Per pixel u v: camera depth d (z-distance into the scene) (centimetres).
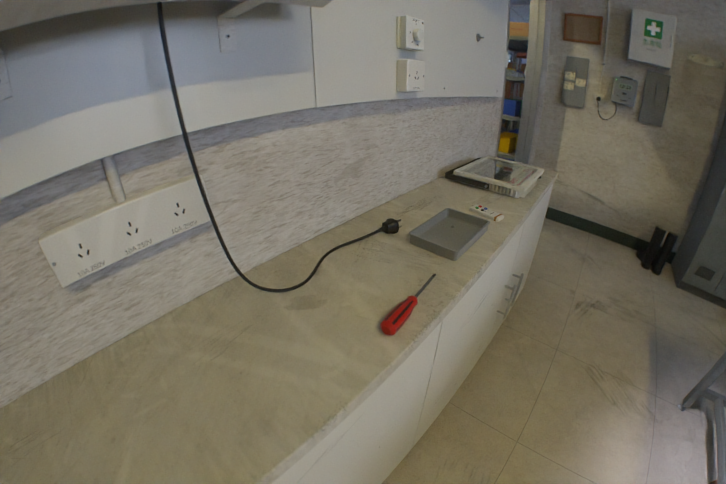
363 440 51.2
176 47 34.4
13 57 18.5
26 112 22.6
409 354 47.4
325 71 55.8
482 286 75.4
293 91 52.5
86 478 24.1
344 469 50.4
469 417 109.6
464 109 115.0
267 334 48.6
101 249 37.3
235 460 30.2
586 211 234.2
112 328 44.6
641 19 128.6
